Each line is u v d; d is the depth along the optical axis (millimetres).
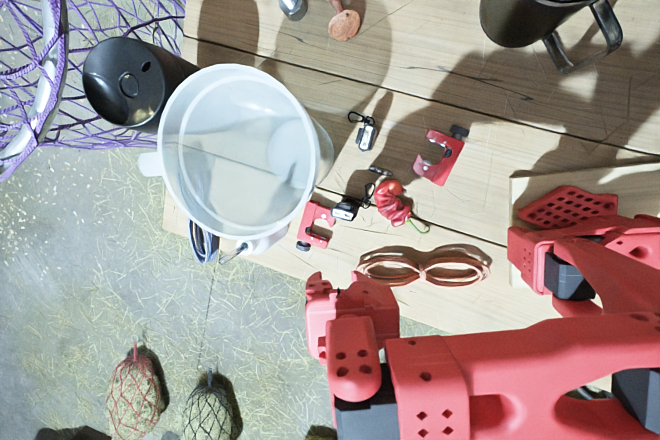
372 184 383
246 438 1732
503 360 122
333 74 368
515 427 127
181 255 1525
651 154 323
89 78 264
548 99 322
